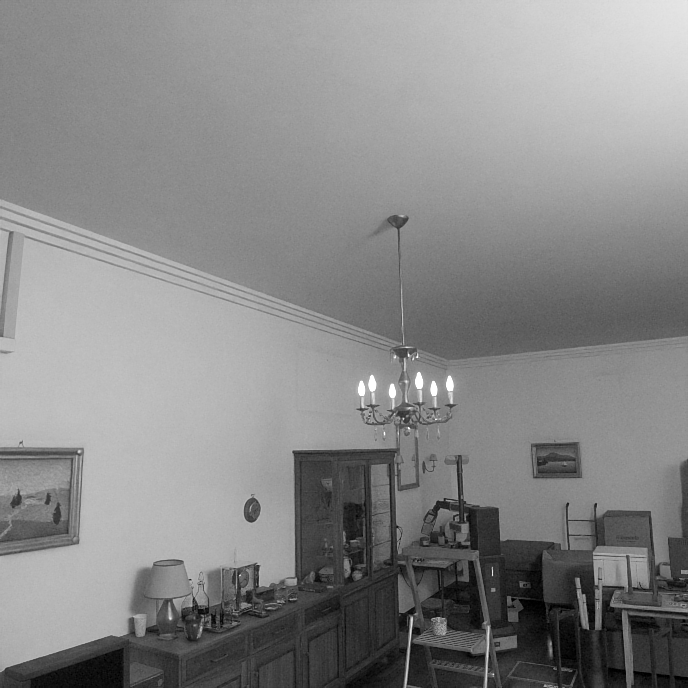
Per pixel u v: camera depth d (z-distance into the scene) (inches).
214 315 162.83
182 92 76.65
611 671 180.89
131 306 137.24
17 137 85.90
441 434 310.03
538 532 287.54
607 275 164.76
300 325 201.03
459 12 62.95
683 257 149.04
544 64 71.95
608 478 274.51
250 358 174.90
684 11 62.05
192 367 153.01
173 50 68.22
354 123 85.36
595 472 278.00
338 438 215.17
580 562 225.70
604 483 275.10
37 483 110.92
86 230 123.60
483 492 305.27
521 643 212.34
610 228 128.43
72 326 122.50
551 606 260.47
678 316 220.30
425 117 84.02
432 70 73.20
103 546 122.90
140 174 99.48
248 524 165.52
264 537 171.13
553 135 89.12
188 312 153.91
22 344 112.04
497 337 257.14
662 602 162.36
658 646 172.24
